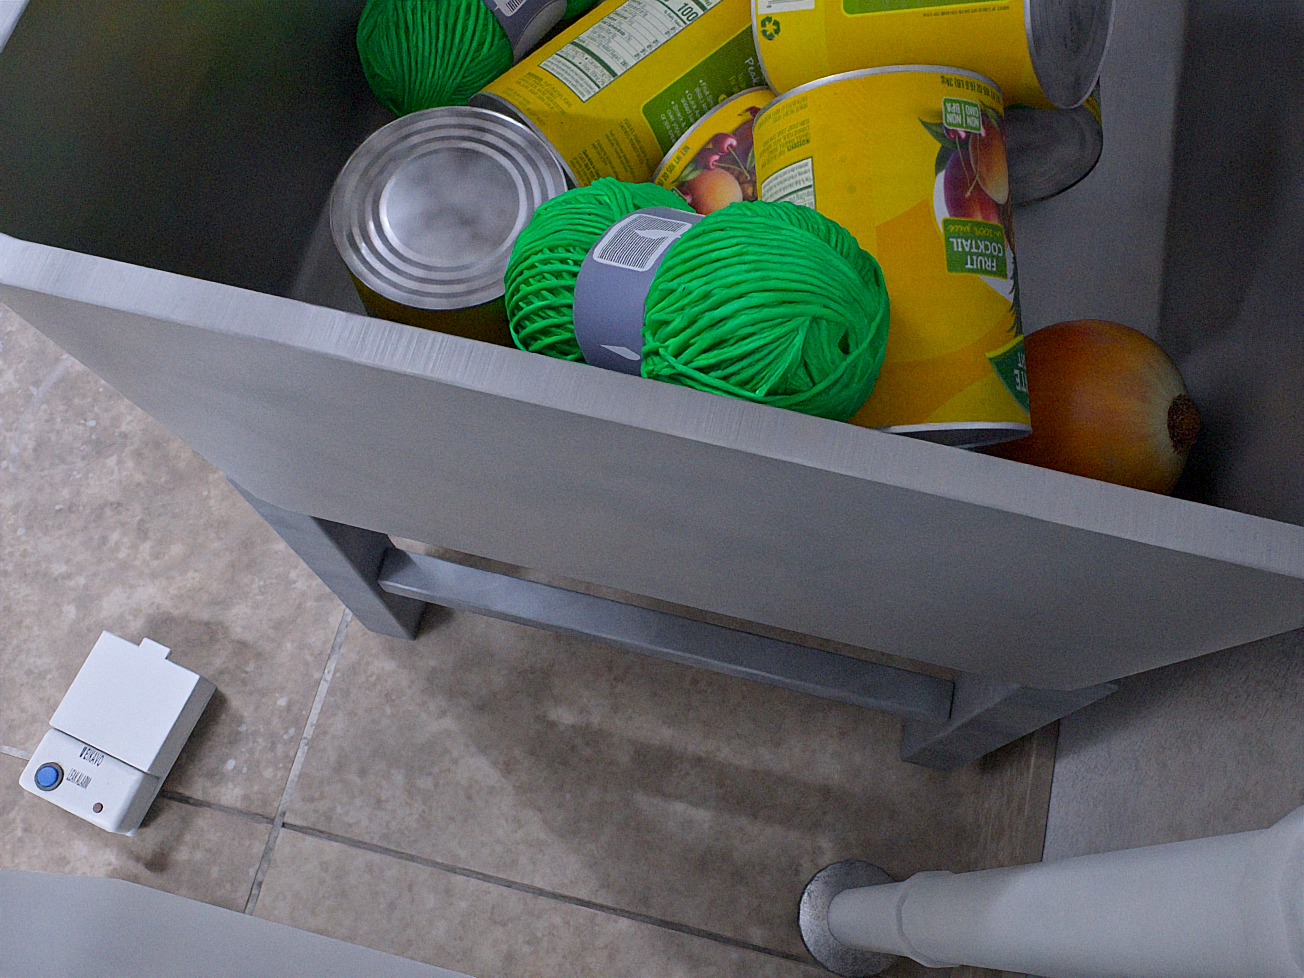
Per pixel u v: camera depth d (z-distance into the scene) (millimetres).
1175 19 529
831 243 279
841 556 323
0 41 296
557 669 705
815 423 261
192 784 680
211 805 678
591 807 678
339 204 376
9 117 303
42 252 274
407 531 435
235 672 703
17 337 778
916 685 582
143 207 370
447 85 457
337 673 703
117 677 666
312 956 515
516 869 666
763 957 650
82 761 650
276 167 447
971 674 555
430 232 372
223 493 741
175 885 661
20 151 310
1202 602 283
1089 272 484
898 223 321
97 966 332
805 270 272
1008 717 521
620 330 311
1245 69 449
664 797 680
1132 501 255
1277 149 404
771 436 259
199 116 389
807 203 333
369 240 371
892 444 259
